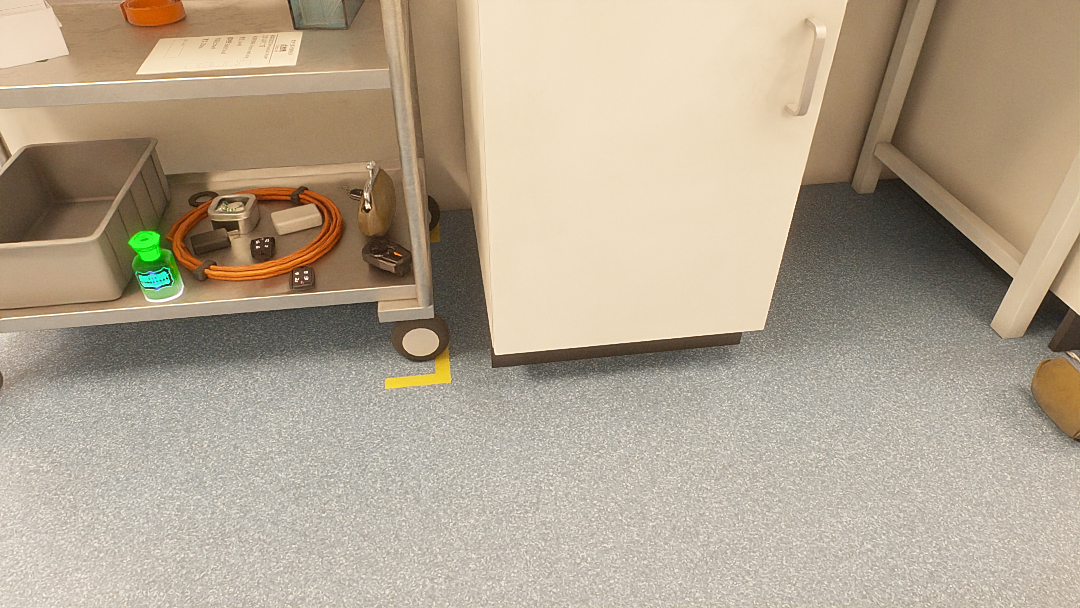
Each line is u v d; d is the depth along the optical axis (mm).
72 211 1369
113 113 1436
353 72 940
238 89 932
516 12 829
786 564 962
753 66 911
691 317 1158
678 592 930
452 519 1016
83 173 1370
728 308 1158
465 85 1319
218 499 1041
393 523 1010
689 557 970
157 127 1465
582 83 893
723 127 958
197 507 1030
